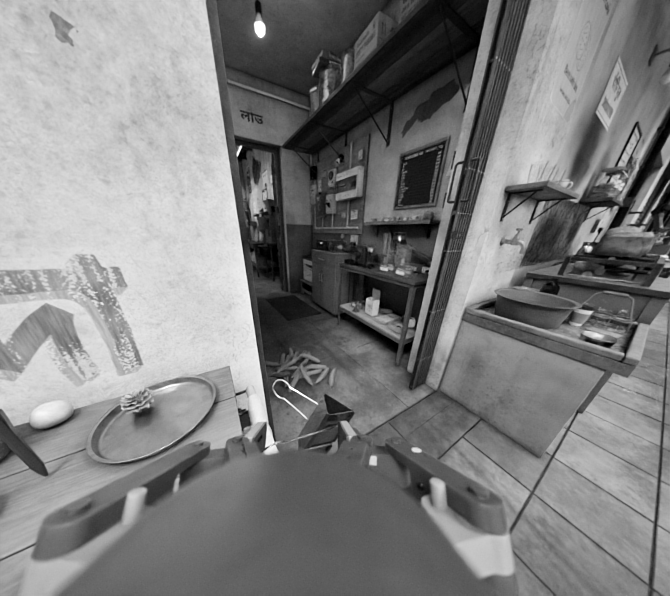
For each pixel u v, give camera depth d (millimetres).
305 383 1455
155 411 362
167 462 82
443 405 1284
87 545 52
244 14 1630
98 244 332
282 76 2293
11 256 292
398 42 1130
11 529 217
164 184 347
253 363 566
